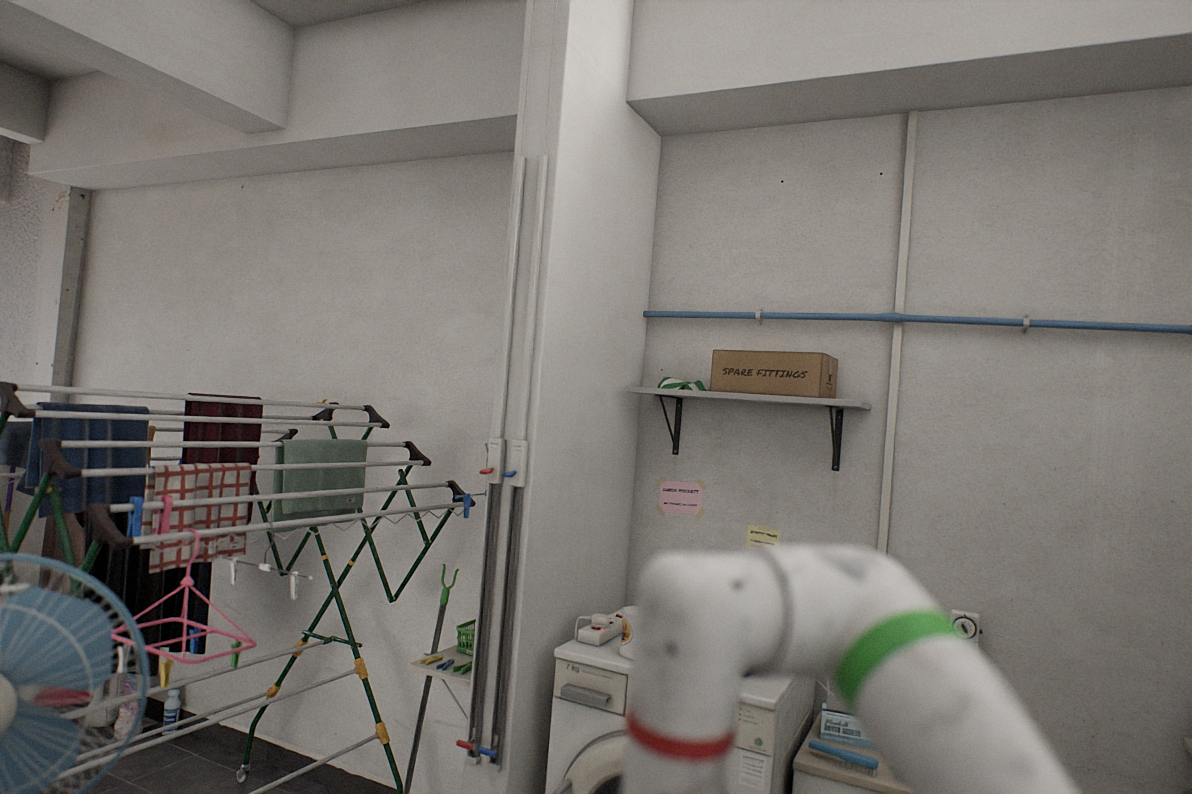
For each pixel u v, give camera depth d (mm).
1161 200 2005
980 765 571
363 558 3138
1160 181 2008
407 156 3084
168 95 2777
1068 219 2096
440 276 3040
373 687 3079
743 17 2221
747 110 2370
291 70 3041
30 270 4152
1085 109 2092
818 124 2411
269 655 2671
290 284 3409
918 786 608
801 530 2368
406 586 3033
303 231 3391
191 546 1949
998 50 1920
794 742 2025
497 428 2027
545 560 2091
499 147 2890
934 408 2219
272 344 3439
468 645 2264
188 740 3457
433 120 2710
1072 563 2049
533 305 2002
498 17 2608
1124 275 2032
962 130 2226
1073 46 1848
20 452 2194
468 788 2032
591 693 1972
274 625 3341
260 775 3197
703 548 2503
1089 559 2033
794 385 2173
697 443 2531
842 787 1860
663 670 675
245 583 3434
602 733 1984
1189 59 1861
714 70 2252
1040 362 2107
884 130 2322
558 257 2051
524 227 2049
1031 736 589
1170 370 1977
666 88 2317
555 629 2168
